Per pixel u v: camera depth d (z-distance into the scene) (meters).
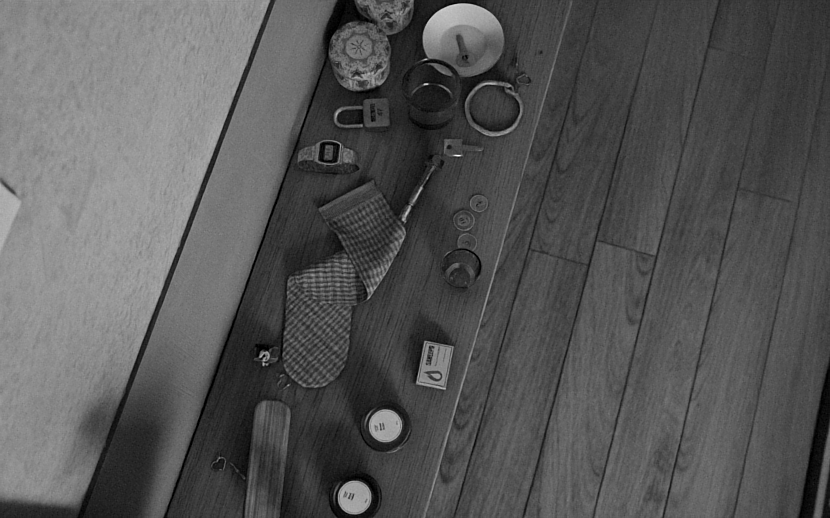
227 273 1.132
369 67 1.243
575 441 1.867
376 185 1.258
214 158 0.966
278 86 1.121
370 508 1.127
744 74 2.059
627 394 1.889
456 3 1.299
